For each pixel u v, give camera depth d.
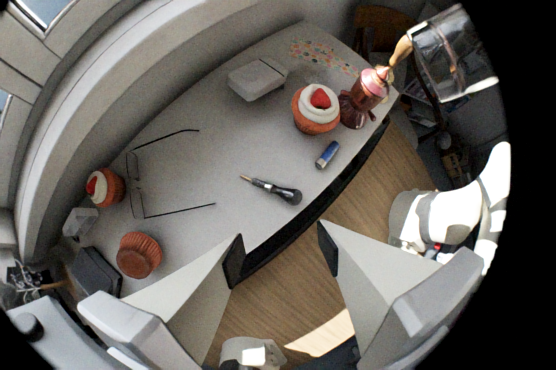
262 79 0.236
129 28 0.154
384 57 0.465
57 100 0.161
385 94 0.150
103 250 0.268
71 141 0.155
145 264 0.186
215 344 0.291
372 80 0.151
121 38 0.150
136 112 0.288
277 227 0.230
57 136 0.135
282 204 0.236
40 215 0.160
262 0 0.172
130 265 0.181
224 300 0.052
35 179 0.136
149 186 0.278
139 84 0.245
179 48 0.240
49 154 0.134
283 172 0.246
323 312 0.275
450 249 0.446
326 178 0.232
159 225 0.260
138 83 0.242
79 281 0.192
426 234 0.163
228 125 0.277
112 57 0.140
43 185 0.144
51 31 0.093
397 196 0.303
